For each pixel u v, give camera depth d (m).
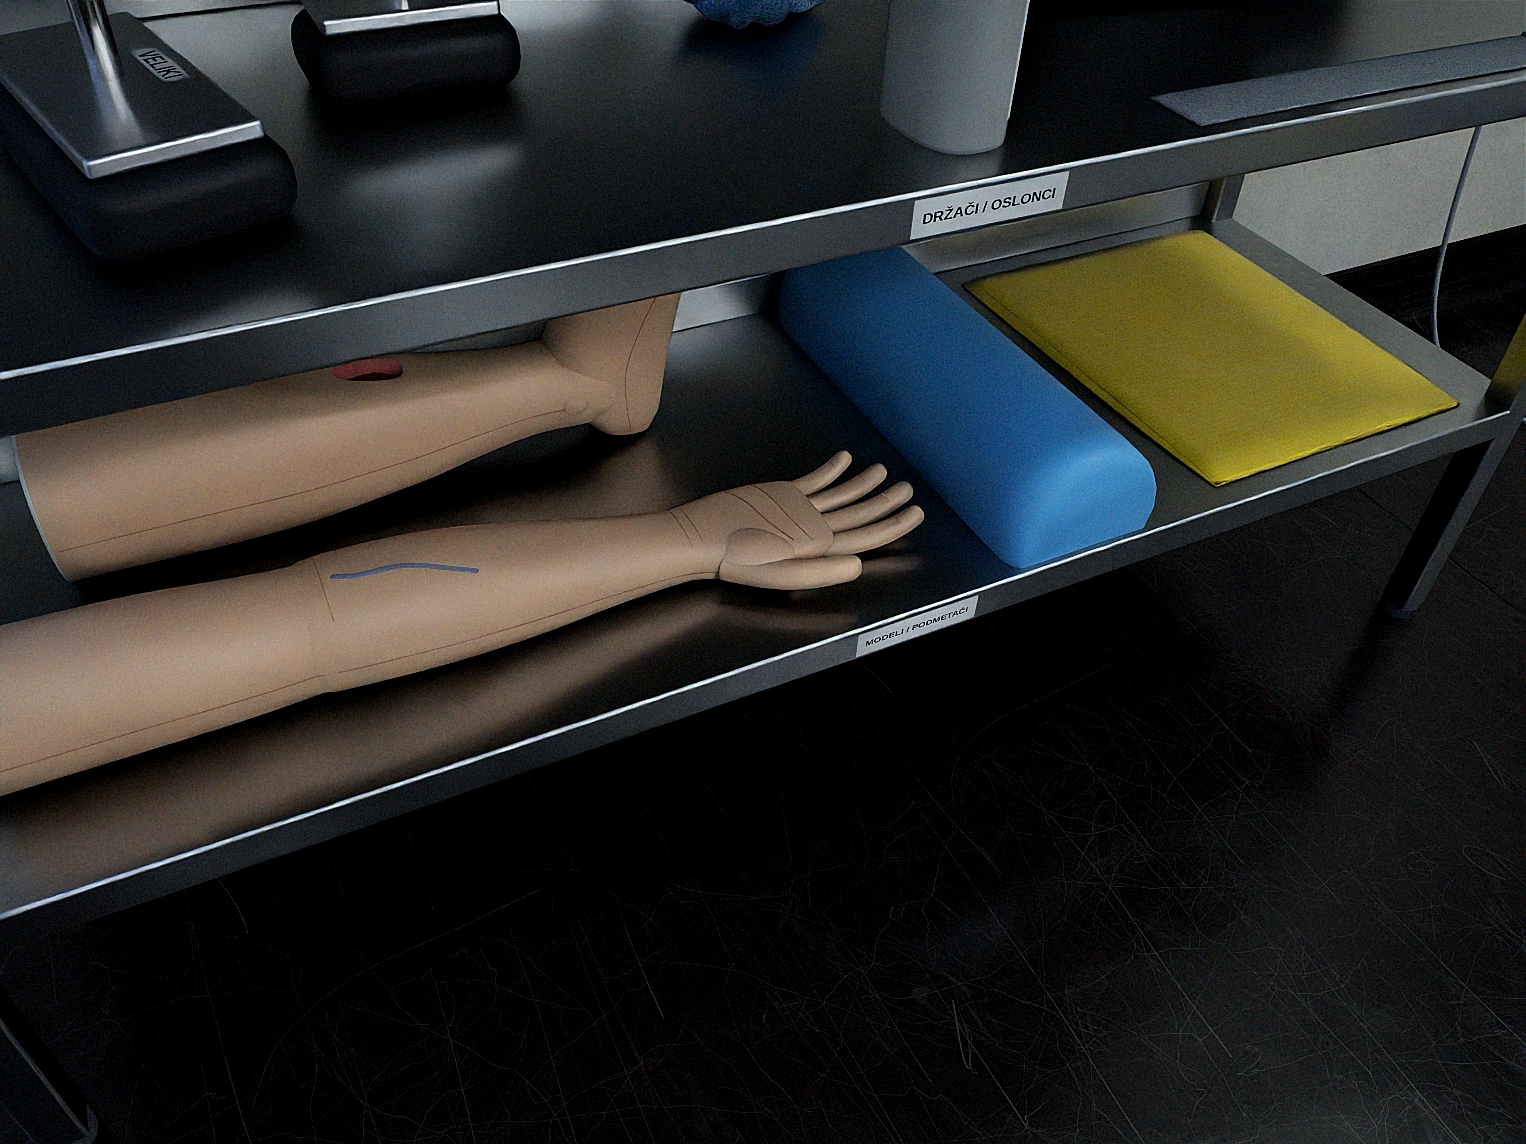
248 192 0.564
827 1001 0.932
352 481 0.882
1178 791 1.092
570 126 0.687
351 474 0.878
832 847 1.035
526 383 0.923
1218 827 1.065
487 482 0.962
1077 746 1.126
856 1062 0.897
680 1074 0.885
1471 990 0.957
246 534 0.869
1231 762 1.119
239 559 0.886
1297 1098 0.888
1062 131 0.708
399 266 0.564
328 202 0.609
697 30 0.808
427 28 0.684
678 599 0.873
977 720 1.145
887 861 1.027
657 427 1.024
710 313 1.140
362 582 0.757
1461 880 1.033
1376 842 1.059
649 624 0.853
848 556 0.866
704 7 0.796
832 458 0.960
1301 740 1.142
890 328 1.018
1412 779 1.112
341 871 0.999
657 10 0.834
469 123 0.685
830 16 0.838
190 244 0.569
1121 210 1.296
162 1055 0.880
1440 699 1.187
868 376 1.024
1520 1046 0.923
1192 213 1.347
